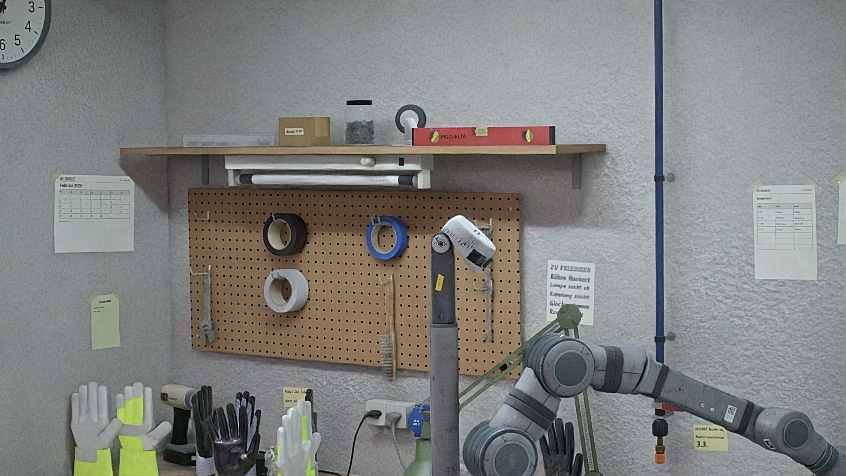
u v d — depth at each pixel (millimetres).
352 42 4254
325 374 4382
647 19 3760
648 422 3830
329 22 4293
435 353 2916
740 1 3625
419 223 4142
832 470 2861
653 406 3715
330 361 4339
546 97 3929
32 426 4278
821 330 3568
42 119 4275
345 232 4281
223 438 4031
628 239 3828
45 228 4296
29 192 4247
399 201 4173
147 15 4582
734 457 3708
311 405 4219
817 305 3569
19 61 4149
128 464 4280
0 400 4186
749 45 3620
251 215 4464
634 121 3798
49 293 4314
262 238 4447
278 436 3794
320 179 4106
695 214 3724
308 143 4156
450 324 2911
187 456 4474
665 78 3744
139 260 4587
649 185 3787
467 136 3851
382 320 4230
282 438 3794
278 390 4481
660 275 3711
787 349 3617
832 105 3519
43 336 4301
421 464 3858
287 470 3806
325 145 4190
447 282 2910
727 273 3688
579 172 3887
